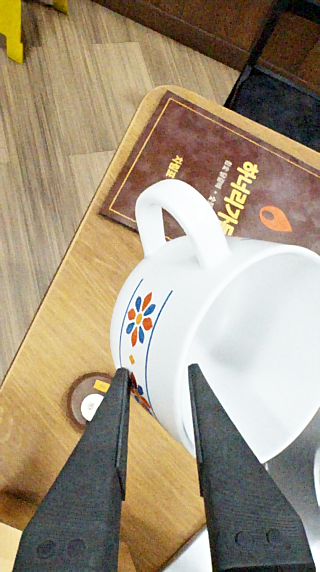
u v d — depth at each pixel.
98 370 0.439
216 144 0.537
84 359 0.439
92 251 0.473
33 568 0.101
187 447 0.154
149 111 0.540
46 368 0.429
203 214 0.147
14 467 0.398
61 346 0.438
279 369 0.220
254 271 0.224
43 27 1.417
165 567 0.394
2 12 1.232
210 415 0.144
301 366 0.211
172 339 0.147
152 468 0.424
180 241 0.187
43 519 0.112
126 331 0.174
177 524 0.415
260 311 0.235
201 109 0.547
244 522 0.107
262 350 0.232
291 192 0.541
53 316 0.444
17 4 1.190
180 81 1.475
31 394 0.419
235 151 0.540
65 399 0.425
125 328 0.175
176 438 0.159
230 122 0.562
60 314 0.447
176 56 1.502
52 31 1.420
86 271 0.465
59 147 1.307
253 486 0.117
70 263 0.464
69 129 1.331
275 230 0.520
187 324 0.143
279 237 0.519
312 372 0.205
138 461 0.423
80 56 1.416
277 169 0.546
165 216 0.494
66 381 0.429
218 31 1.428
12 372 0.421
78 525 0.110
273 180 0.540
